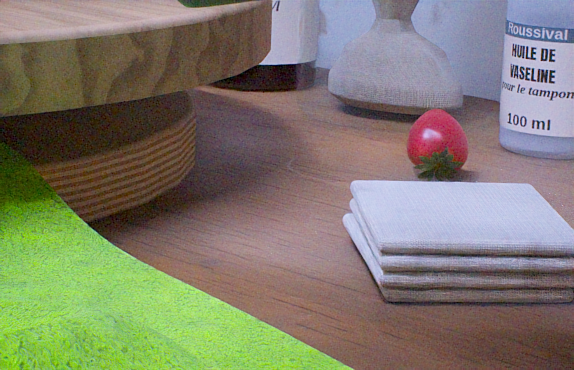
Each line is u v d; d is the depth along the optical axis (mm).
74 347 314
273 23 789
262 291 466
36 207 493
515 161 656
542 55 652
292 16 793
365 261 477
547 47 651
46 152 537
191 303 432
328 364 388
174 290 443
